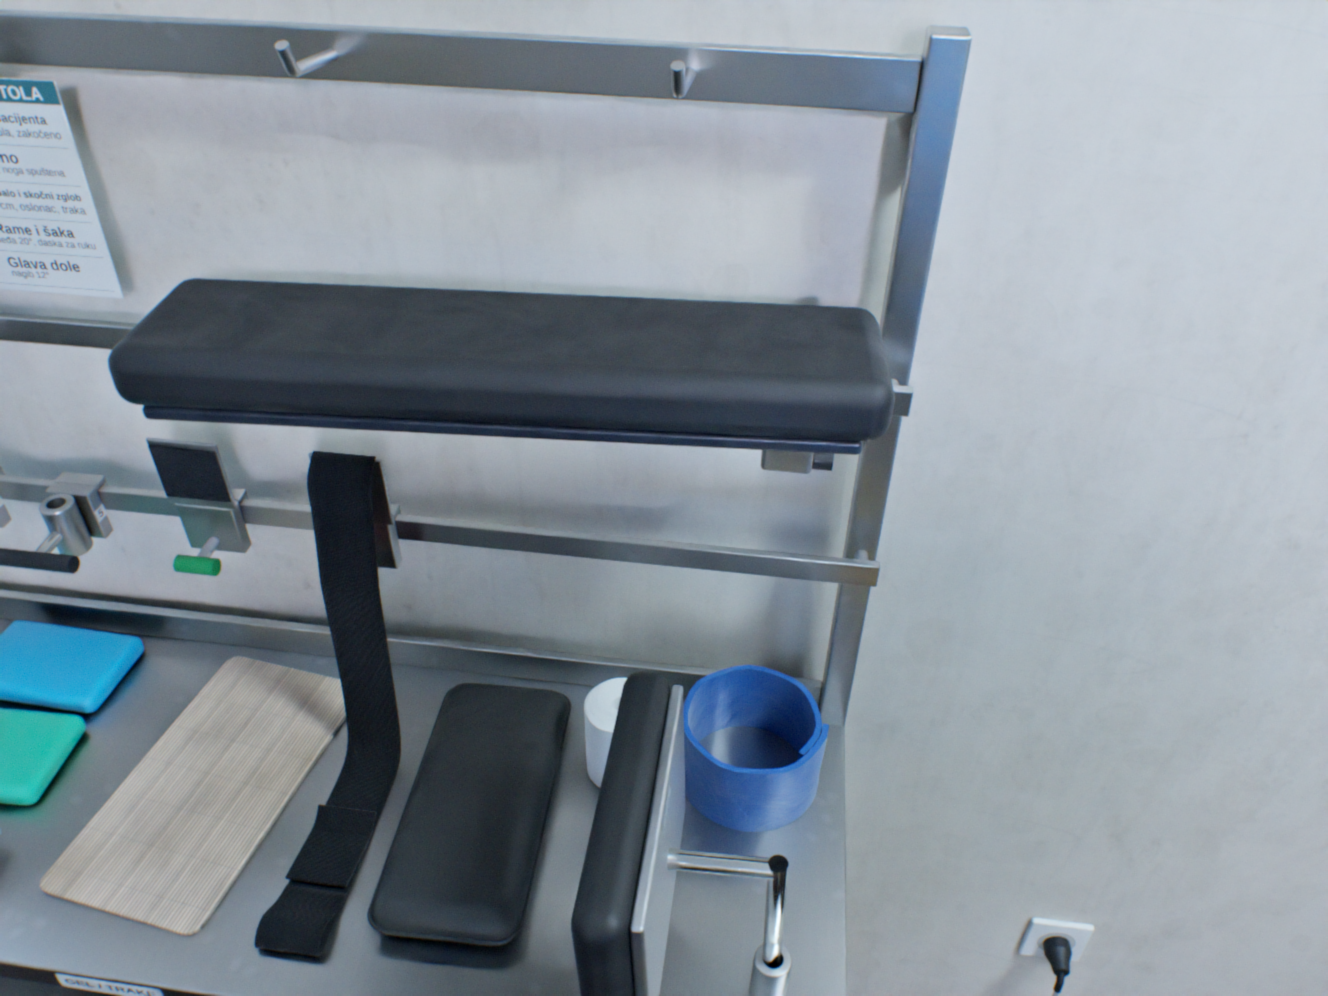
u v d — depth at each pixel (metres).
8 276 0.927
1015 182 0.831
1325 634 1.061
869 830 1.349
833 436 0.724
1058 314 0.893
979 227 0.857
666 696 0.828
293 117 0.877
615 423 0.727
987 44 0.773
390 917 0.918
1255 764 1.186
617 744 0.781
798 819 1.050
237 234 0.950
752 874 0.786
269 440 1.091
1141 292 0.871
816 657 1.175
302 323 0.757
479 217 0.909
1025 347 0.915
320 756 1.102
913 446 0.991
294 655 1.221
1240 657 1.094
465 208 0.906
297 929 0.921
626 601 1.162
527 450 1.054
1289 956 1.395
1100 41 0.761
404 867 0.947
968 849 1.346
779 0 0.774
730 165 0.853
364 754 1.093
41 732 1.084
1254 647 1.083
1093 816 1.276
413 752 1.109
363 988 0.900
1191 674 1.117
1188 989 1.472
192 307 0.775
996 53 0.776
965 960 1.500
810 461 0.798
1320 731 1.142
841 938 0.947
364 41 0.788
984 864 1.360
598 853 0.703
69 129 0.835
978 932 1.454
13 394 1.099
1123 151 0.806
